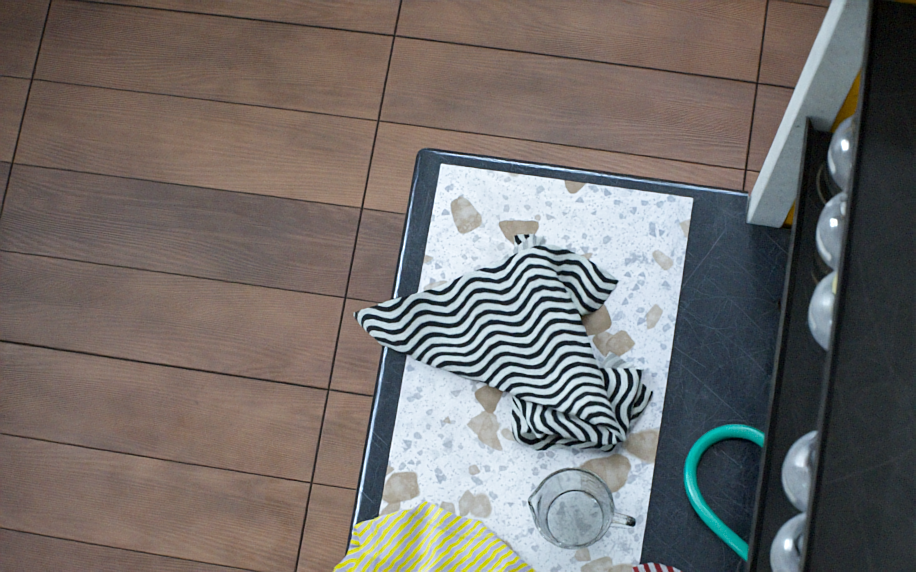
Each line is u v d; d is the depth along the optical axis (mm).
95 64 3191
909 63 1532
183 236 3114
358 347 3053
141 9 3205
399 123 3128
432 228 2234
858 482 1466
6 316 3110
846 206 1474
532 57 3133
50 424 3066
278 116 3145
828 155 1798
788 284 1807
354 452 3019
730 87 3097
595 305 2195
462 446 2178
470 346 2190
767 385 2168
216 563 2998
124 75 3182
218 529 3009
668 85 3105
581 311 2184
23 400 3078
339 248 3090
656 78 3109
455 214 2235
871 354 1485
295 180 3120
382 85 3143
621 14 3137
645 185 2228
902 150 1518
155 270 3106
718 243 2207
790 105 1902
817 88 1769
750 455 2153
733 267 2200
